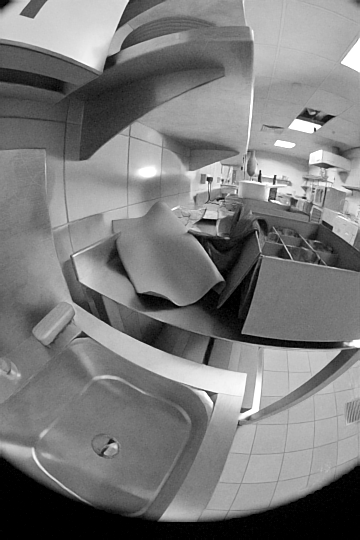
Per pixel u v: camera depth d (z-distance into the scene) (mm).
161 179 618
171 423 156
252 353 643
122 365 203
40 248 196
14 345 124
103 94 203
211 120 366
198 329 213
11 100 89
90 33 70
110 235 377
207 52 111
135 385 225
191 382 160
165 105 285
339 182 2870
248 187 1027
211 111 305
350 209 2413
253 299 191
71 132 226
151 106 189
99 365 221
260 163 5653
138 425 143
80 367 194
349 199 2452
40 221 191
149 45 106
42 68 69
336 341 151
